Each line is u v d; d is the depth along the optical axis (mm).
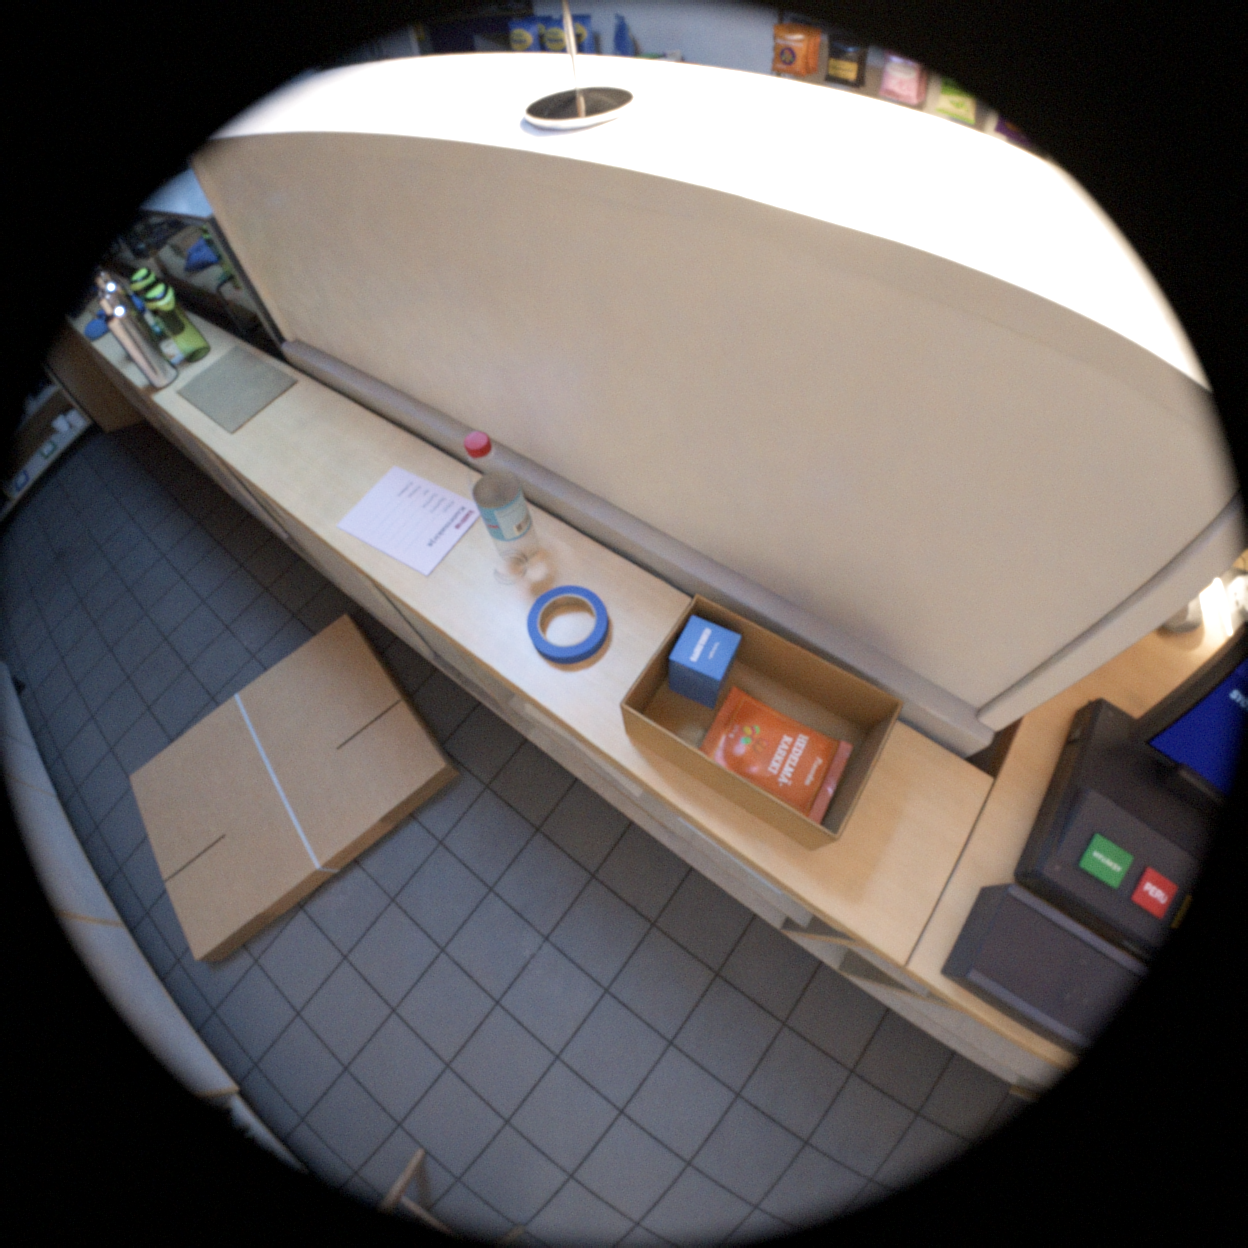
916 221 323
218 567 2074
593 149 409
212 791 1534
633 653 746
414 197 561
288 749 1580
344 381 1027
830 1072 1194
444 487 917
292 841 1451
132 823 1603
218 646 1898
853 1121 1134
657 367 549
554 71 536
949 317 339
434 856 1511
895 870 594
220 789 1535
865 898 583
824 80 1603
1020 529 422
